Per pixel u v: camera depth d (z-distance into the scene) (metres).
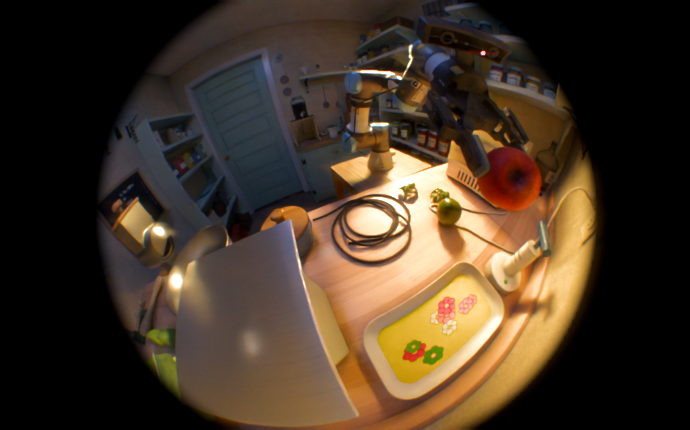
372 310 0.237
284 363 0.062
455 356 0.131
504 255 0.209
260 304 0.096
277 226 0.162
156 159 0.432
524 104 0.283
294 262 0.124
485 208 0.358
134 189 0.282
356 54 1.118
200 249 0.328
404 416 0.068
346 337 0.205
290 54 0.909
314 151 1.439
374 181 0.578
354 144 0.511
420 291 0.228
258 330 0.079
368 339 0.190
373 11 0.543
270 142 1.584
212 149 1.200
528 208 0.304
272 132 1.514
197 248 0.319
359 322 0.223
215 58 0.548
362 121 0.442
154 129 0.385
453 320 0.182
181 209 0.755
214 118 1.053
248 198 1.914
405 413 0.074
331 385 0.051
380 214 0.416
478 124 0.097
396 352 0.169
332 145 1.473
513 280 0.162
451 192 0.440
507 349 0.071
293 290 0.104
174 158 0.651
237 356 0.060
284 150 1.734
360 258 0.325
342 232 0.388
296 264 0.122
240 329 0.078
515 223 0.284
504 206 0.081
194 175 1.038
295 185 2.136
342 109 1.600
